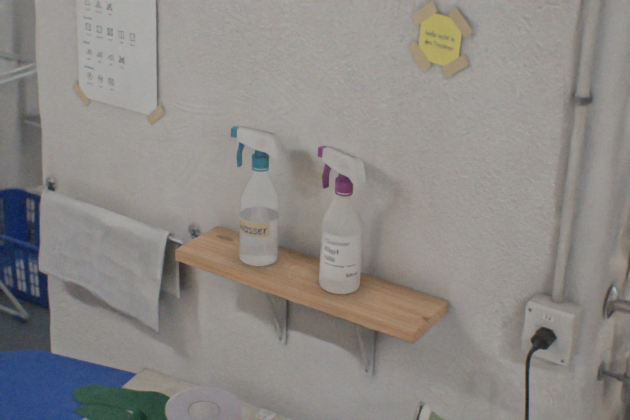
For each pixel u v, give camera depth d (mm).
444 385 2120
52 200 2451
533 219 1930
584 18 1787
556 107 1854
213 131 2248
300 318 2263
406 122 2007
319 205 2161
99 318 2579
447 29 1911
